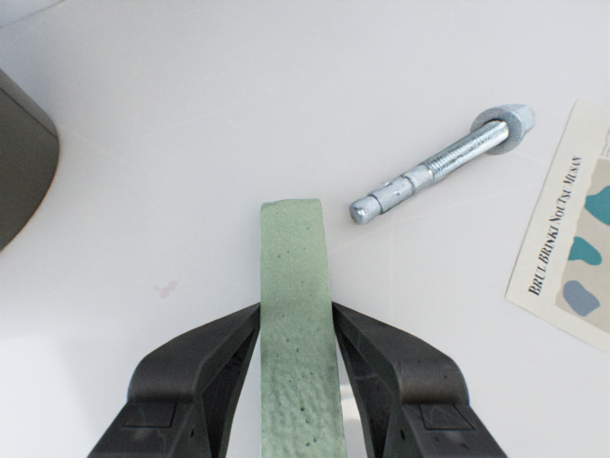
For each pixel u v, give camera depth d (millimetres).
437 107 203
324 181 182
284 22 254
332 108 208
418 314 145
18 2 269
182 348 72
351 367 100
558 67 213
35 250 172
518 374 132
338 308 120
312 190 179
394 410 63
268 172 187
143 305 155
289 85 220
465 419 56
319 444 100
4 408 137
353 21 250
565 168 176
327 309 119
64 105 224
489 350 137
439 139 191
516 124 153
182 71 234
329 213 172
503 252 156
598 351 134
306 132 200
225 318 102
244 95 218
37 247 173
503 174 177
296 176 185
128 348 146
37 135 183
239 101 216
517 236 160
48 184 189
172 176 190
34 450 129
